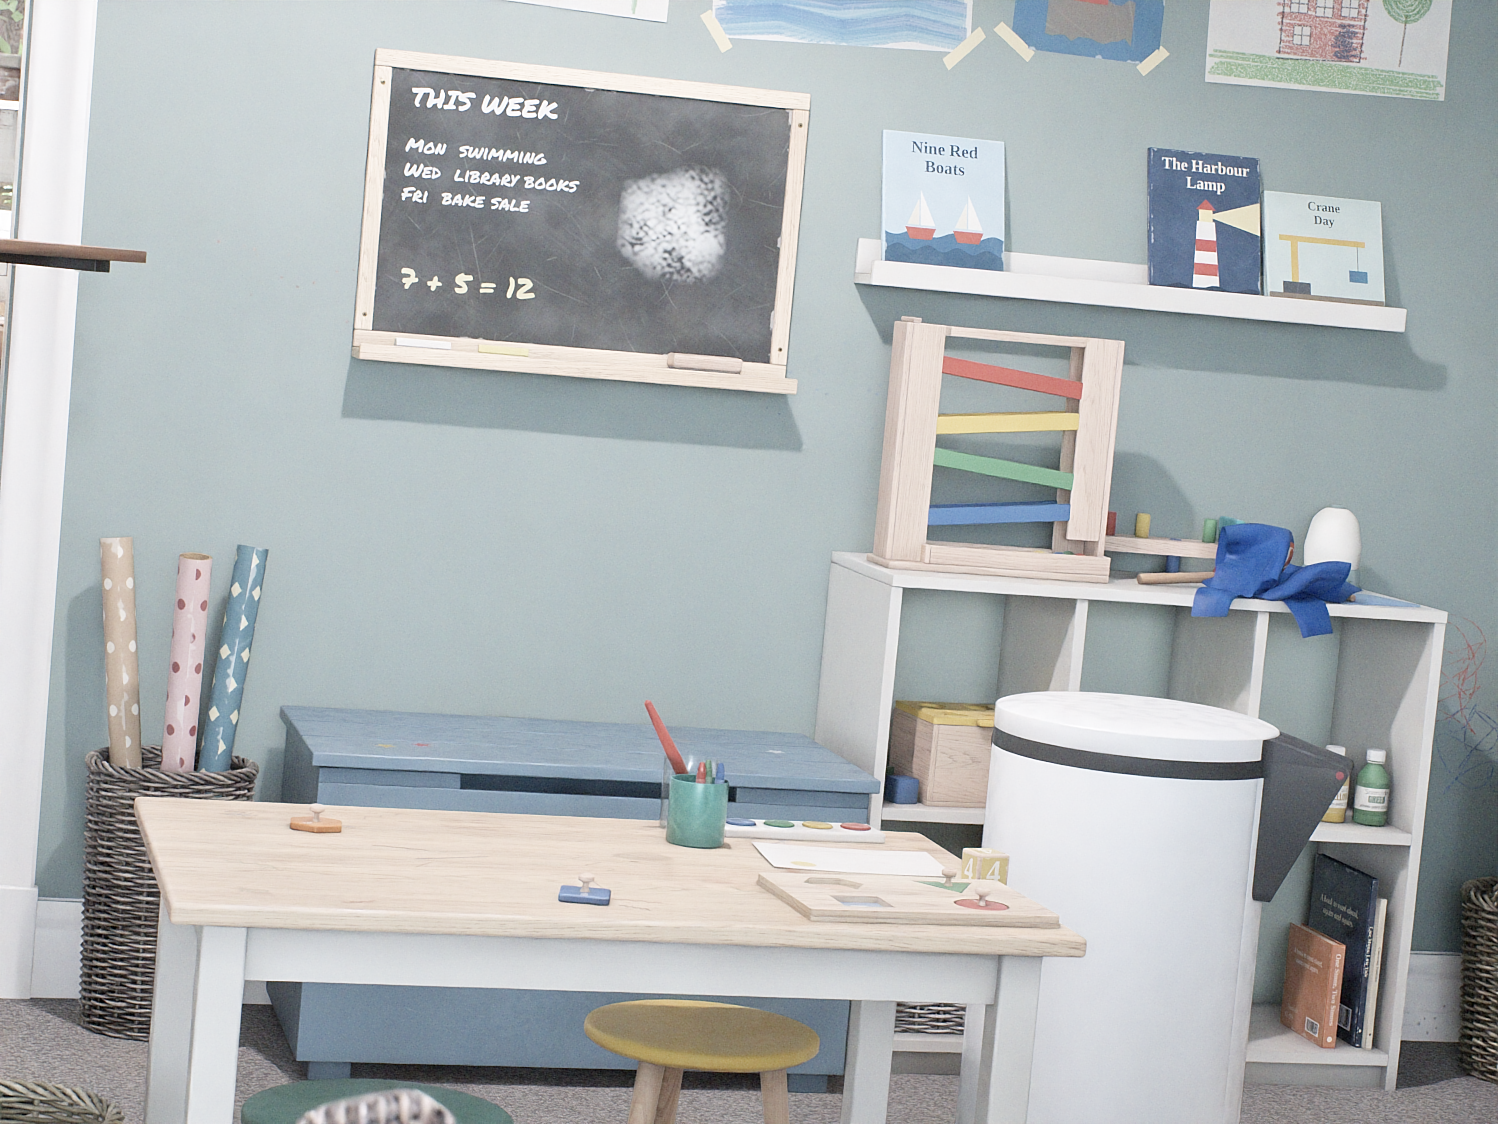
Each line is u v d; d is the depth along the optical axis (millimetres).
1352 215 5293
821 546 5155
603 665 5089
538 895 3360
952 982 3417
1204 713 3949
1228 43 5229
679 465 5084
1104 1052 3824
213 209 4868
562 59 4972
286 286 4906
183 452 4895
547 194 4978
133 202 4838
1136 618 5269
